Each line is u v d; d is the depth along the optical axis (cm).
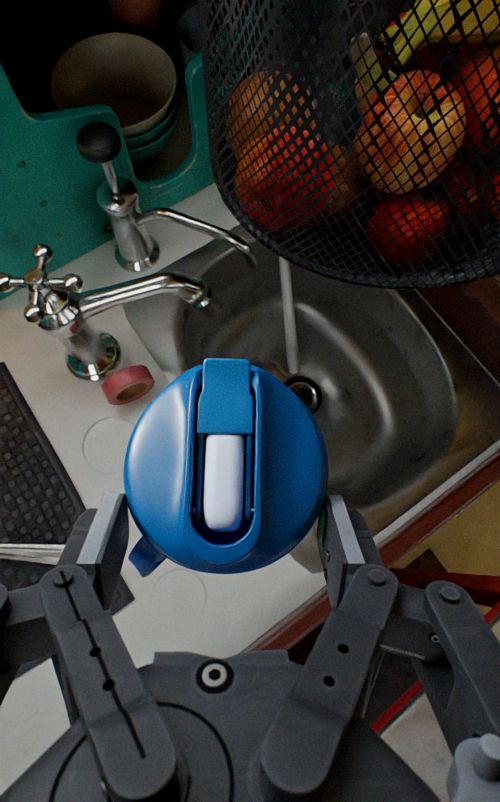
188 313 62.0
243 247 50.4
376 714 96.2
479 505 141.0
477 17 19.6
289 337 68.3
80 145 43.3
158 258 60.1
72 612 12.2
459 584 79.8
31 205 49.6
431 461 54.4
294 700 9.7
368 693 12.6
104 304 44.9
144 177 61.1
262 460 15.7
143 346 56.9
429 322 59.0
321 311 73.6
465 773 10.0
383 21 46.3
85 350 50.8
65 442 53.3
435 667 13.6
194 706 10.3
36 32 62.1
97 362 54.2
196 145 56.7
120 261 59.3
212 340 71.6
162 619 48.5
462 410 55.9
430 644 13.4
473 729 11.0
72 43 58.2
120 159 51.6
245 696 10.6
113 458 53.0
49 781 8.9
